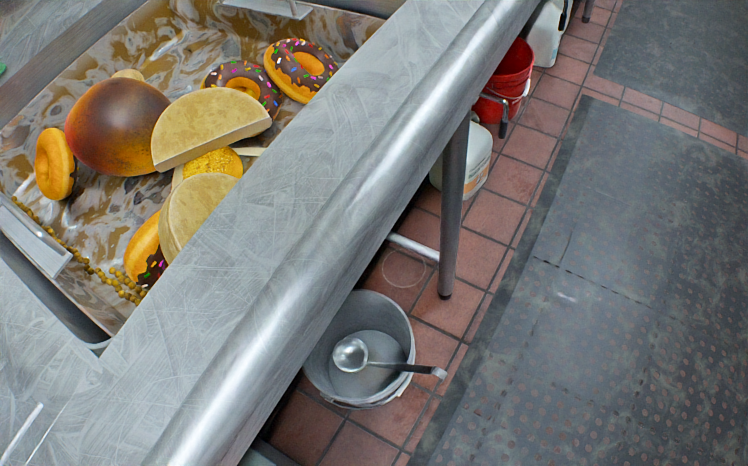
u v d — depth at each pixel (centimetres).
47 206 52.6
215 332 28.5
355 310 108.3
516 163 143.7
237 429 23.9
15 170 53.4
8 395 26.8
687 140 142.4
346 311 107.7
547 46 157.8
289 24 59.6
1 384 27.3
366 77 39.8
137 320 29.3
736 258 118.0
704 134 144.7
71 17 55.1
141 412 25.9
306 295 26.5
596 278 119.9
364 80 39.6
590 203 132.5
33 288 33.2
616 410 102.1
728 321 108.7
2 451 24.7
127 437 25.1
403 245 108.4
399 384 93.8
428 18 44.0
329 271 27.5
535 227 130.3
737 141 142.0
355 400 87.9
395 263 129.1
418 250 107.0
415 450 102.5
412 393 109.9
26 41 53.9
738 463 89.6
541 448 99.0
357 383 111.8
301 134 36.8
